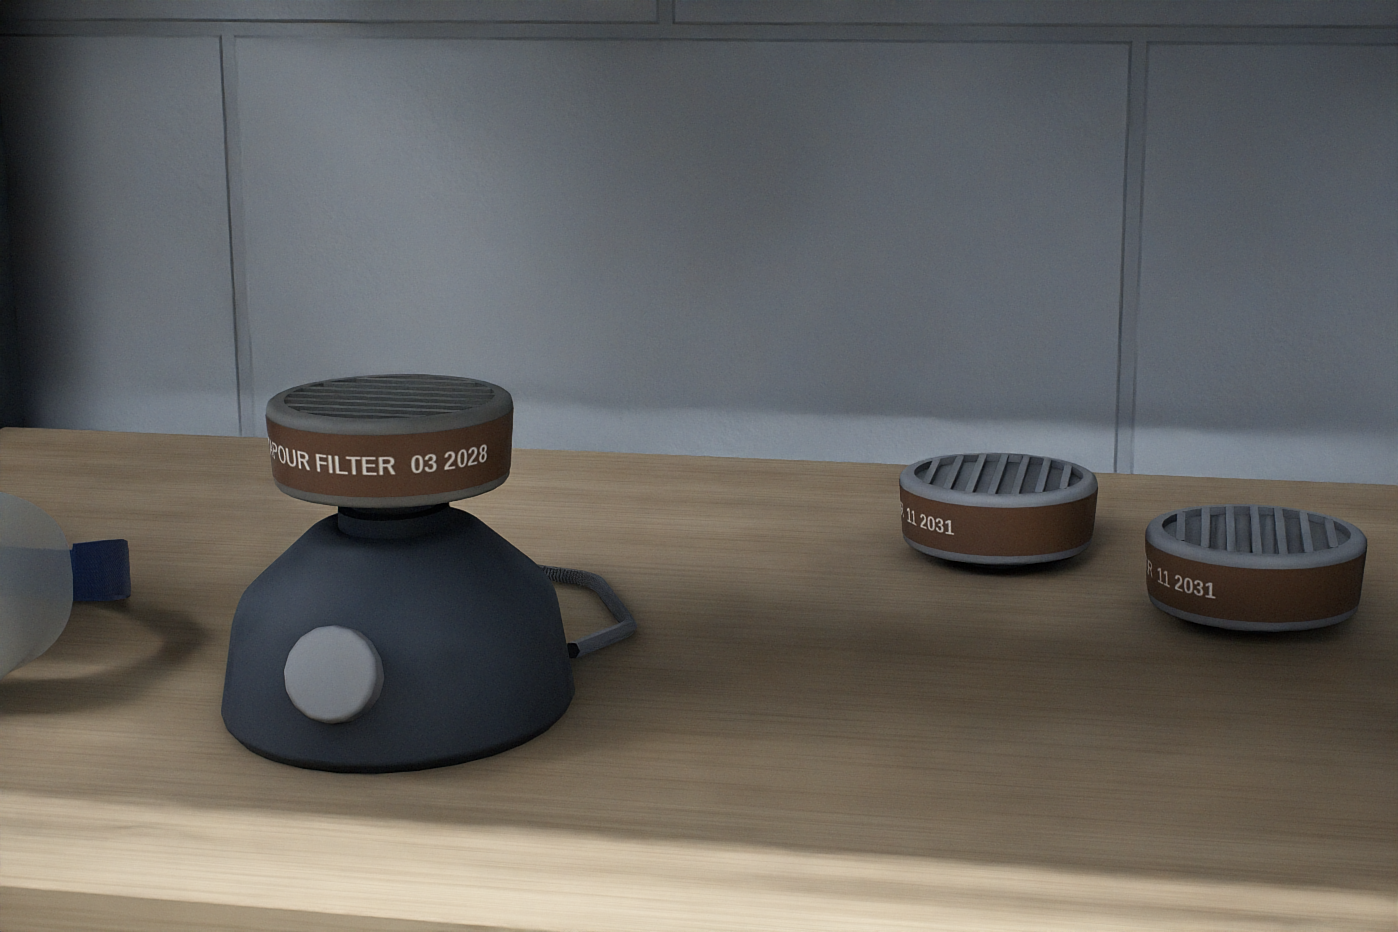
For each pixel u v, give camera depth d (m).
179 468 1.134
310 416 0.744
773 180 1.158
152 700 0.807
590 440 1.207
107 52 1.211
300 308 1.222
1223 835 0.686
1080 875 0.659
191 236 1.225
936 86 1.132
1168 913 0.634
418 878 0.659
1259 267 1.121
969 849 0.677
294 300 1.222
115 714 0.793
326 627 0.730
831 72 1.140
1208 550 0.850
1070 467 0.973
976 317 1.153
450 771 0.740
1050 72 1.120
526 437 1.214
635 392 1.196
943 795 0.718
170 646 0.865
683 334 1.185
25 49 1.220
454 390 0.786
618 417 1.201
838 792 0.721
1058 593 0.924
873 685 0.818
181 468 1.134
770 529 1.020
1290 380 1.130
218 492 1.088
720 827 0.694
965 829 0.692
